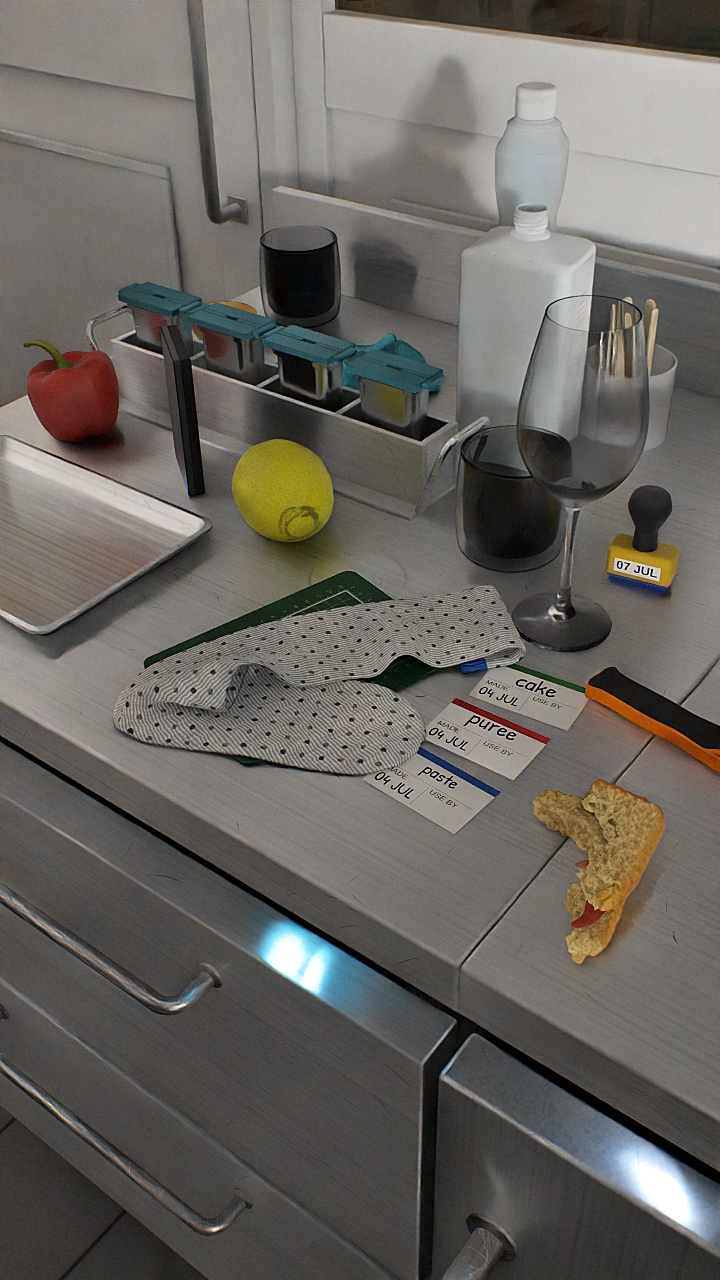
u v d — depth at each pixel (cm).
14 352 201.1
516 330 96.1
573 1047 59.8
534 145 99.0
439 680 81.1
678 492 99.9
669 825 70.1
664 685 80.2
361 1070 74.8
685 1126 57.3
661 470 102.9
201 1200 105.2
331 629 84.8
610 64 118.9
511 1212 72.0
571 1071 60.9
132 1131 107.5
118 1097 105.3
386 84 135.3
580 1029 59.4
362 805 71.9
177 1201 97.7
